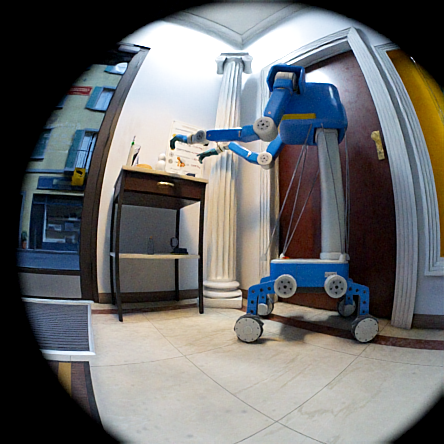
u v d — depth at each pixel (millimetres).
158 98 1425
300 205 1547
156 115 1436
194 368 608
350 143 1244
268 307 1252
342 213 962
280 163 1696
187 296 1636
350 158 1252
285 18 1466
